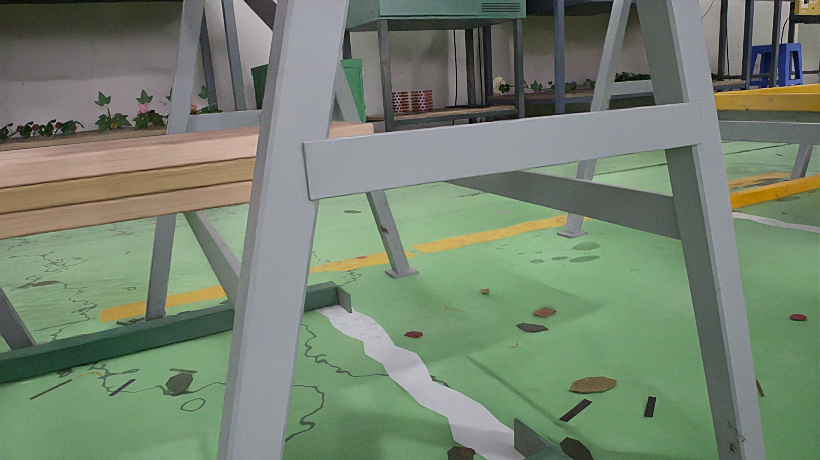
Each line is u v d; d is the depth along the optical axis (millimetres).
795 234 1079
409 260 1082
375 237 1264
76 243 1397
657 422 532
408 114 2786
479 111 2883
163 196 442
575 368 642
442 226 1321
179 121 787
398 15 2525
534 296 862
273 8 2375
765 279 864
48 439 568
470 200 1588
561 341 710
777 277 869
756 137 870
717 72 4285
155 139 506
